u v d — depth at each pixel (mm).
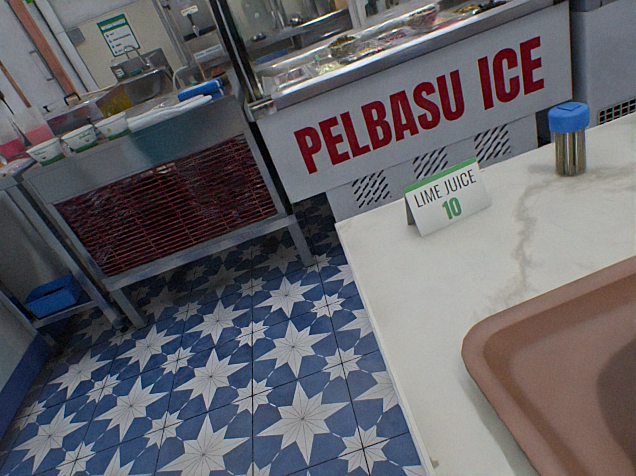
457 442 295
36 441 1553
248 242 2279
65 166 1560
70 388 1742
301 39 2978
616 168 493
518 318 338
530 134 1835
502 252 438
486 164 1871
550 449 255
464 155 1836
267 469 1171
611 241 403
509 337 335
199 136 1578
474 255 448
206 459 1260
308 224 2230
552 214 462
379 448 1118
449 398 324
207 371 1565
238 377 1490
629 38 1640
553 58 1688
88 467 1378
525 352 332
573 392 296
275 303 1767
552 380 307
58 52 3163
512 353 331
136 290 2241
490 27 1557
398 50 1552
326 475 1104
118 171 1595
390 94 1661
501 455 280
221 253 2275
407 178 1847
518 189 521
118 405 1569
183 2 2904
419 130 1745
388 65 1567
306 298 1729
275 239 2212
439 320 390
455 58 1634
